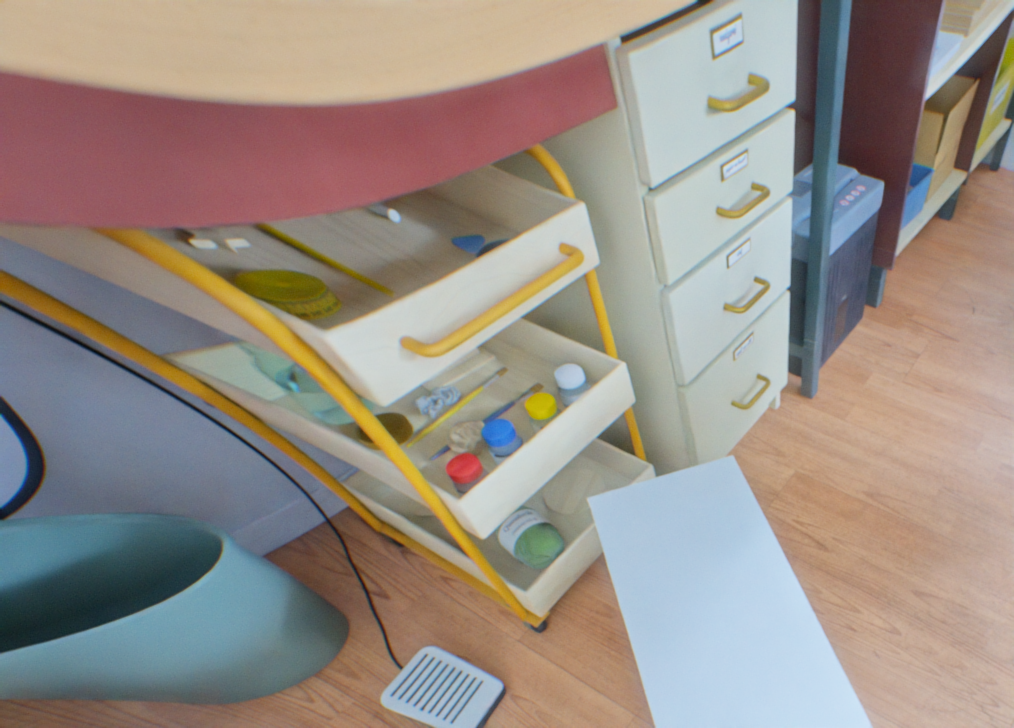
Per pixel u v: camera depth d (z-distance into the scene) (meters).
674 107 0.610
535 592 0.823
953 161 1.666
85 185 0.369
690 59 0.607
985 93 1.564
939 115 1.406
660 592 0.587
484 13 0.427
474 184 0.671
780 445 1.216
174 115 0.378
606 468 1.036
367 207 0.681
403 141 0.440
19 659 0.686
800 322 1.229
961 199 1.929
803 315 1.211
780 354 1.127
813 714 0.520
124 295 0.825
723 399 0.991
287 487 0.992
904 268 1.651
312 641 0.856
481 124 0.476
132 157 0.374
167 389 0.866
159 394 0.864
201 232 0.611
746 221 0.823
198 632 0.745
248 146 0.393
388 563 1.006
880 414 1.285
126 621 0.698
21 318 0.802
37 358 0.815
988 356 1.424
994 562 1.060
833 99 0.831
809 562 1.043
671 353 0.823
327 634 0.878
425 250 0.654
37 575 0.799
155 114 0.376
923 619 0.984
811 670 0.544
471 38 0.423
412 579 0.989
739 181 0.766
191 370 0.728
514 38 0.444
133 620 0.700
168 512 0.919
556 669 0.905
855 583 1.021
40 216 0.366
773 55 0.725
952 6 1.298
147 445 0.878
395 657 0.906
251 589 0.770
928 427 1.266
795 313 1.218
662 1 0.541
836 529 1.090
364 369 0.486
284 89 0.366
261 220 0.401
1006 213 1.883
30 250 0.792
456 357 0.553
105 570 0.818
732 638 0.560
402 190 0.446
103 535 0.791
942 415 1.291
